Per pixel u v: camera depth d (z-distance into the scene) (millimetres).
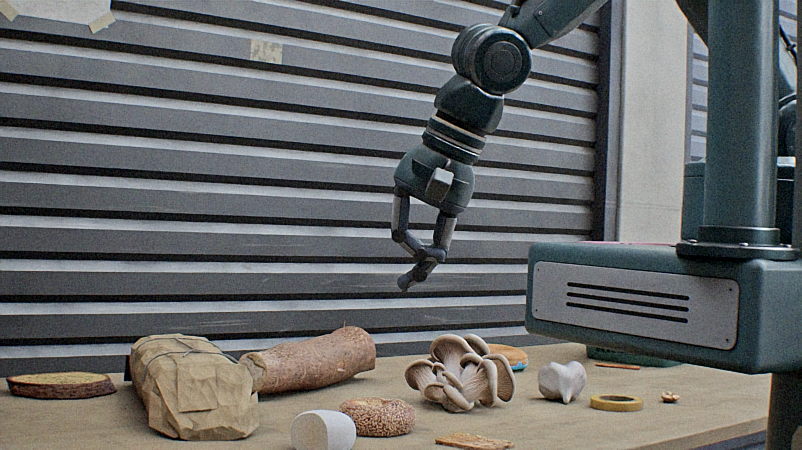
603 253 806
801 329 693
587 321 815
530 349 2020
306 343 1441
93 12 1788
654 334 749
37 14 1720
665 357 743
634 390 1552
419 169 1005
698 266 716
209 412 1101
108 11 1807
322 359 1432
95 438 1060
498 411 1348
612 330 789
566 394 1419
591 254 818
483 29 992
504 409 1364
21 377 1283
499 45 977
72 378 1308
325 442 1046
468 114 989
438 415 1305
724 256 684
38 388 1242
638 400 1392
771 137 702
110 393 1315
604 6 2667
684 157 2873
